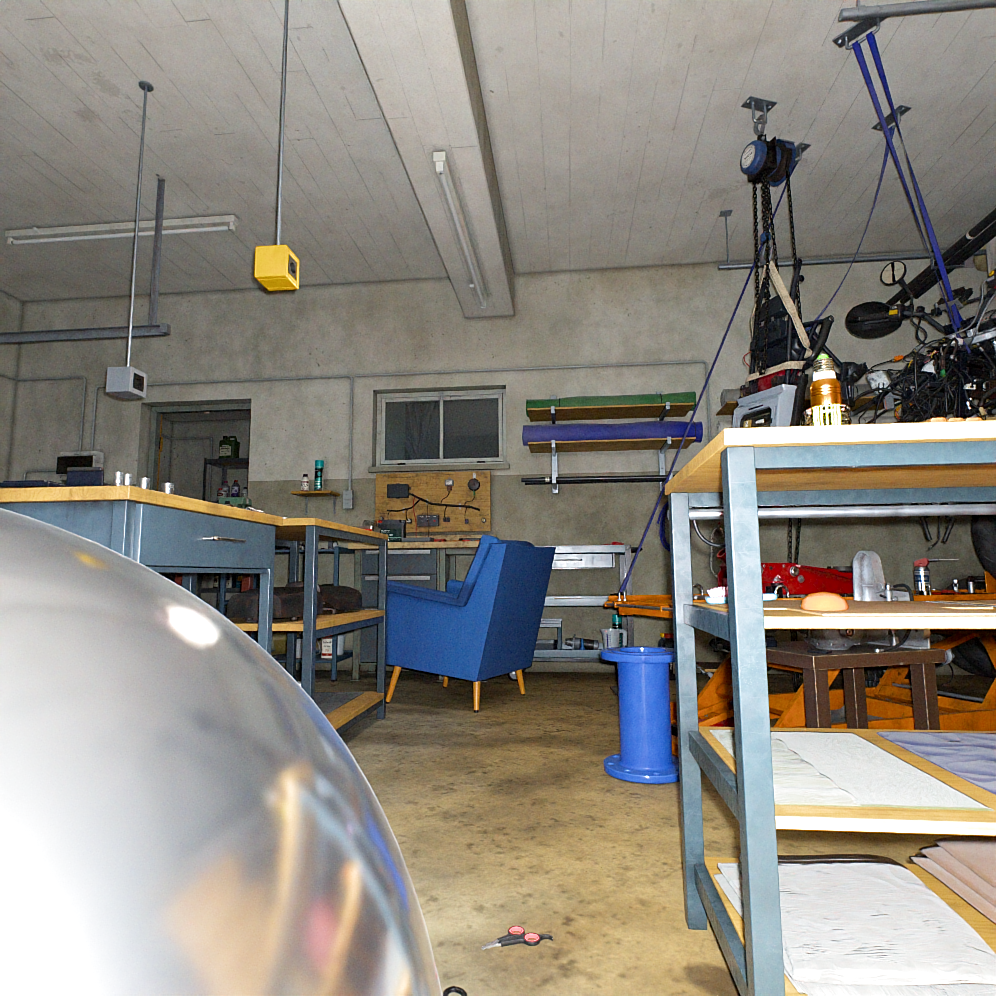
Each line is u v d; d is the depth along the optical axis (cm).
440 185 317.9
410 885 17.4
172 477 709.9
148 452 508.1
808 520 437.5
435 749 246.0
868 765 98.7
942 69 288.8
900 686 304.2
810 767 96.5
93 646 12.1
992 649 282.2
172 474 710.3
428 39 231.5
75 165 351.0
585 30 266.7
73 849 9.0
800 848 154.5
